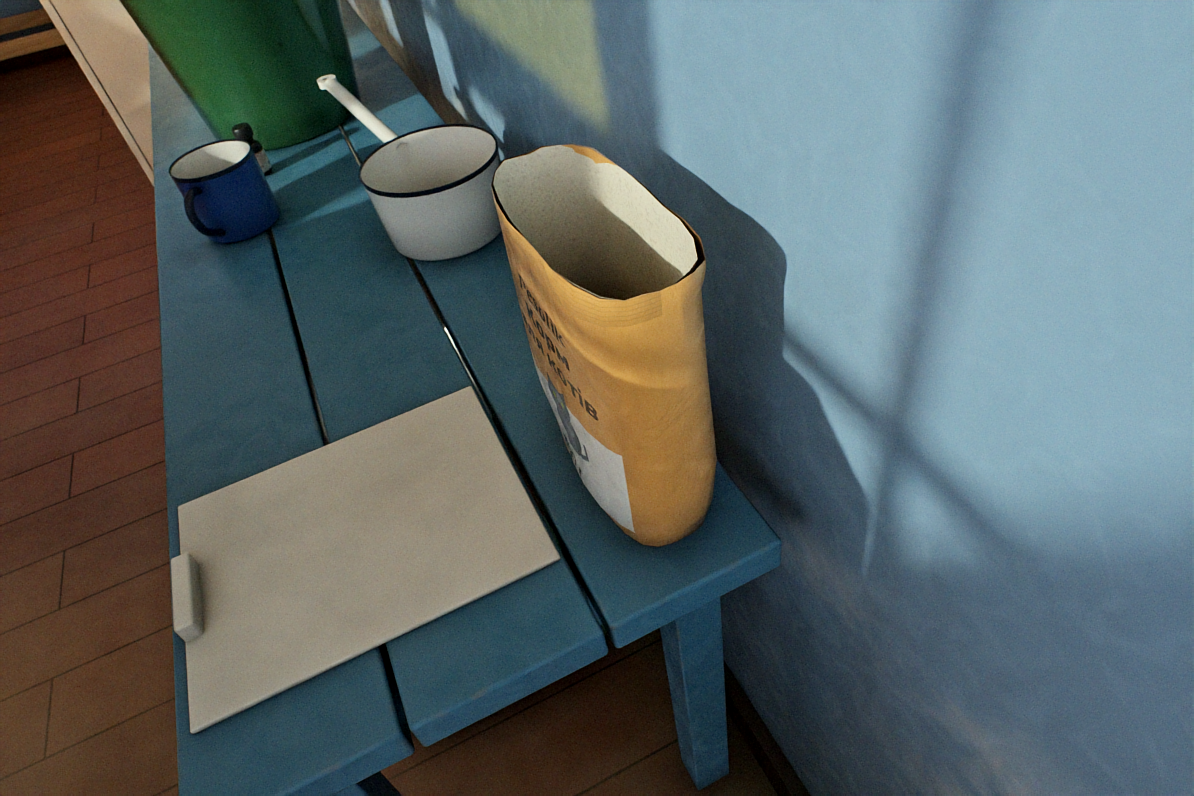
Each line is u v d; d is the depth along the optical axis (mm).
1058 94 220
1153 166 203
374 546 504
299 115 969
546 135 706
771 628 667
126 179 2213
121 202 2107
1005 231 257
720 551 470
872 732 545
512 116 791
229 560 512
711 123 414
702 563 466
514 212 461
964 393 309
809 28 309
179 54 895
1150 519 249
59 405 1489
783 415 476
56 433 1429
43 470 1360
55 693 1034
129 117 1652
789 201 373
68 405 1485
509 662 436
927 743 469
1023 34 222
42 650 1086
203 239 845
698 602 469
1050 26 214
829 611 531
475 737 913
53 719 1007
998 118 242
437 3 901
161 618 1097
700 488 441
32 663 1073
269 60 908
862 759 586
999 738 389
